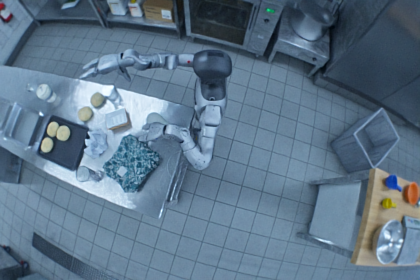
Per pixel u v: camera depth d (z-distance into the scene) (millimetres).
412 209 945
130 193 976
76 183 978
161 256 1715
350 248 1079
